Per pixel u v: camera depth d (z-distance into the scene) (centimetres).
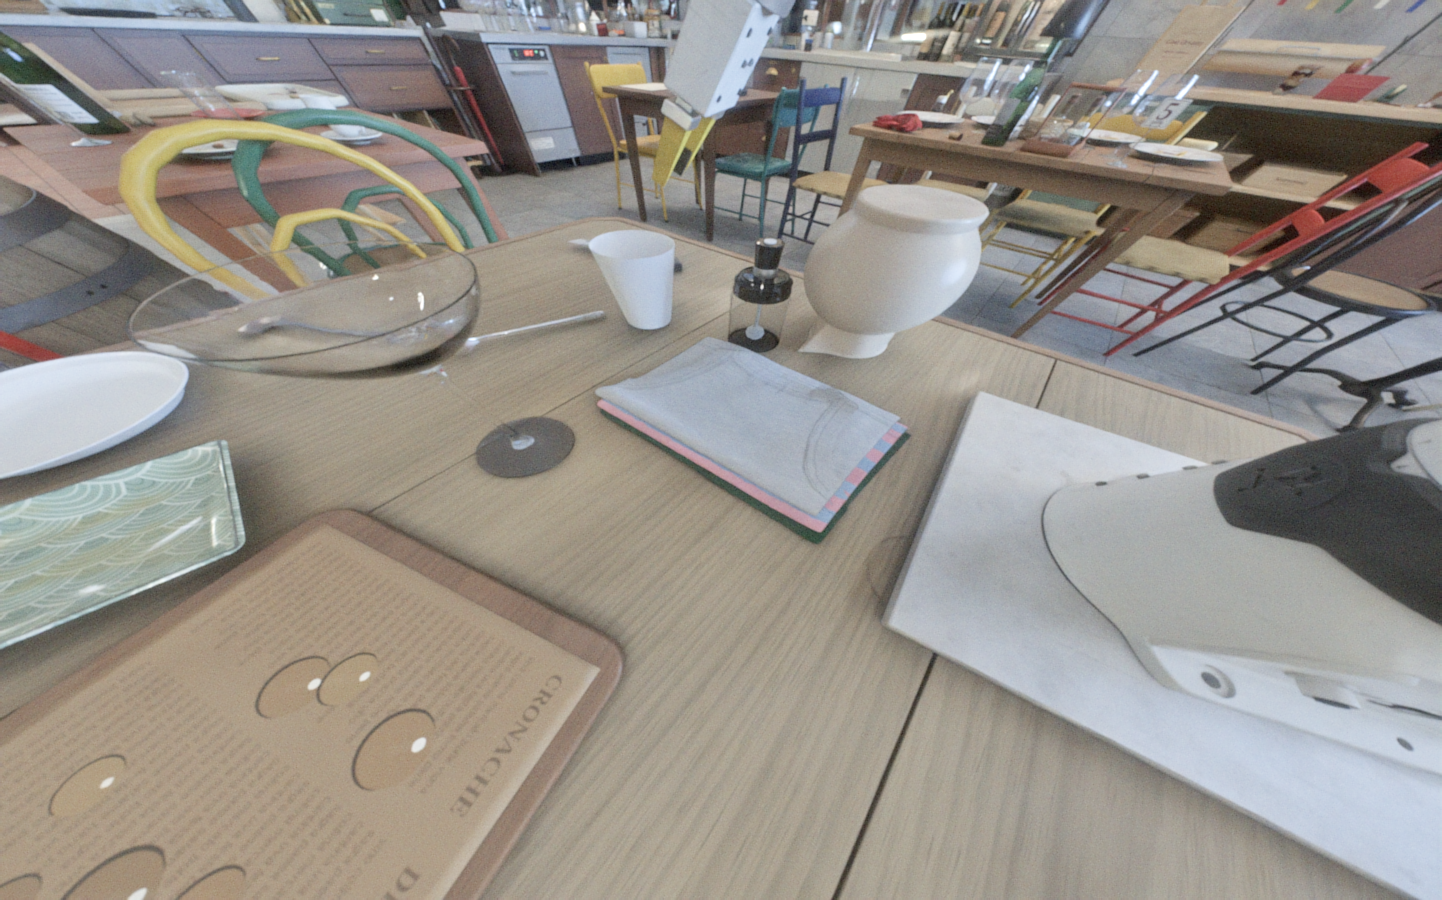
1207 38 168.3
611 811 15.1
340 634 18.0
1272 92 193.7
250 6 180.7
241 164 56.9
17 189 64.0
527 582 21.0
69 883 12.7
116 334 69.6
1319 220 109.6
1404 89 169.9
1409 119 154.2
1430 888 13.9
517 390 31.6
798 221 251.7
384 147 82.0
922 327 41.7
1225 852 15.2
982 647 18.8
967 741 17.2
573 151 299.8
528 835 14.6
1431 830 15.0
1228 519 15.7
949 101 227.4
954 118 143.6
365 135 84.9
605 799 15.3
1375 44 172.4
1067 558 21.6
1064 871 14.6
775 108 153.8
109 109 88.0
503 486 25.2
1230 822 15.8
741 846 14.6
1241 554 15.3
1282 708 16.9
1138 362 156.2
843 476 26.0
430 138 89.5
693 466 26.3
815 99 154.0
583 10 269.1
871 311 28.3
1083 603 20.5
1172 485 19.1
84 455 24.7
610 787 15.6
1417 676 12.1
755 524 24.2
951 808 15.6
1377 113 156.8
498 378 32.5
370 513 23.4
